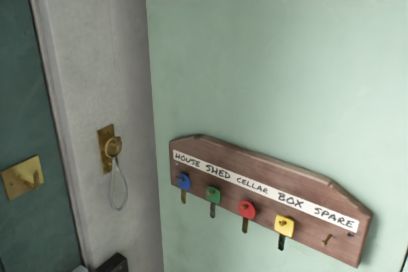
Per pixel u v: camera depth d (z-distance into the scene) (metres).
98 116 0.527
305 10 0.367
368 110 0.367
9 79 0.432
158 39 0.497
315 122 0.405
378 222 0.405
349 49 0.356
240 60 0.433
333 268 0.465
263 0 0.389
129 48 0.540
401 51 0.330
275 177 0.448
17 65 0.436
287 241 0.494
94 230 0.584
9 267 0.502
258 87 0.432
